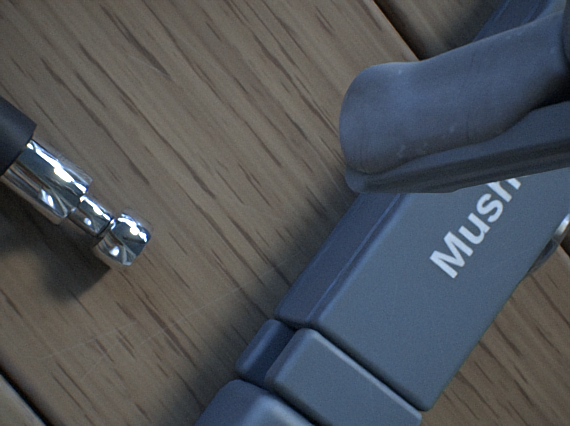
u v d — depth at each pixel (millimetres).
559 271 334
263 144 313
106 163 302
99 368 303
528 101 131
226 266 310
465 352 292
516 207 295
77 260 301
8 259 297
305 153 315
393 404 288
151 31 305
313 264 311
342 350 287
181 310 308
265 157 313
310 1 315
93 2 301
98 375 302
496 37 137
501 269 295
